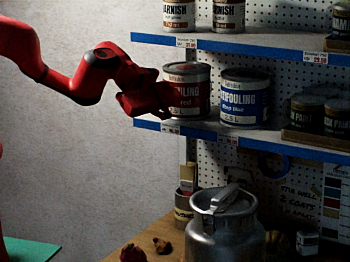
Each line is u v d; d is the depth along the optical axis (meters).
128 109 2.087
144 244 2.435
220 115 2.303
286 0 2.282
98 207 2.948
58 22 2.785
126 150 2.790
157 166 2.735
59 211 3.069
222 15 2.214
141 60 2.637
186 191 2.505
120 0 2.610
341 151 2.053
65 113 2.897
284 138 2.139
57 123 2.934
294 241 2.443
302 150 2.086
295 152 2.099
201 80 2.300
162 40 2.225
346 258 2.330
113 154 2.829
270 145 2.135
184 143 2.600
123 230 2.913
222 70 2.296
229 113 2.246
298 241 2.356
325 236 2.370
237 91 2.209
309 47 2.037
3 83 3.027
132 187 2.826
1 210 3.255
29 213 3.167
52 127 2.954
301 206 2.460
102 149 2.851
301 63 2.316
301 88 2.340
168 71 2.300
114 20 2.648
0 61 3.000
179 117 2.328
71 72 2.822
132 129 2.746
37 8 2.819
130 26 2.620
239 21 2.224
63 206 3.048
